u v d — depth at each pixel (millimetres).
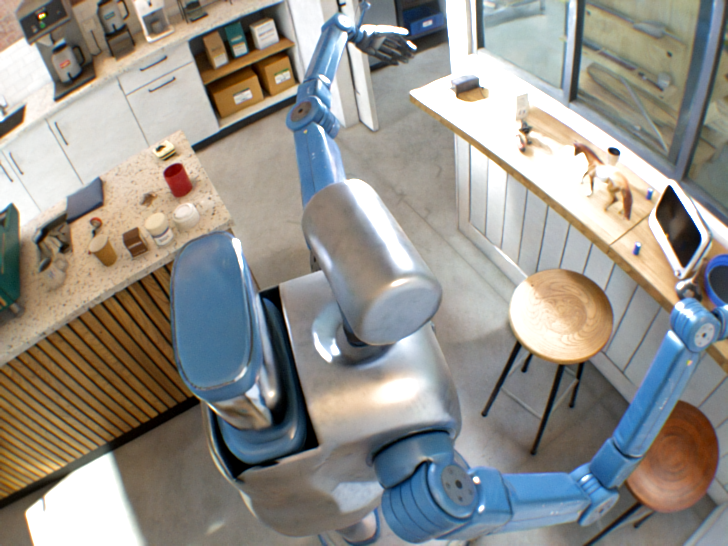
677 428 1091
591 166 1193
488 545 1621
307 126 1226
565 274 1463
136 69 2734
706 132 2687
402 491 671
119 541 1757
